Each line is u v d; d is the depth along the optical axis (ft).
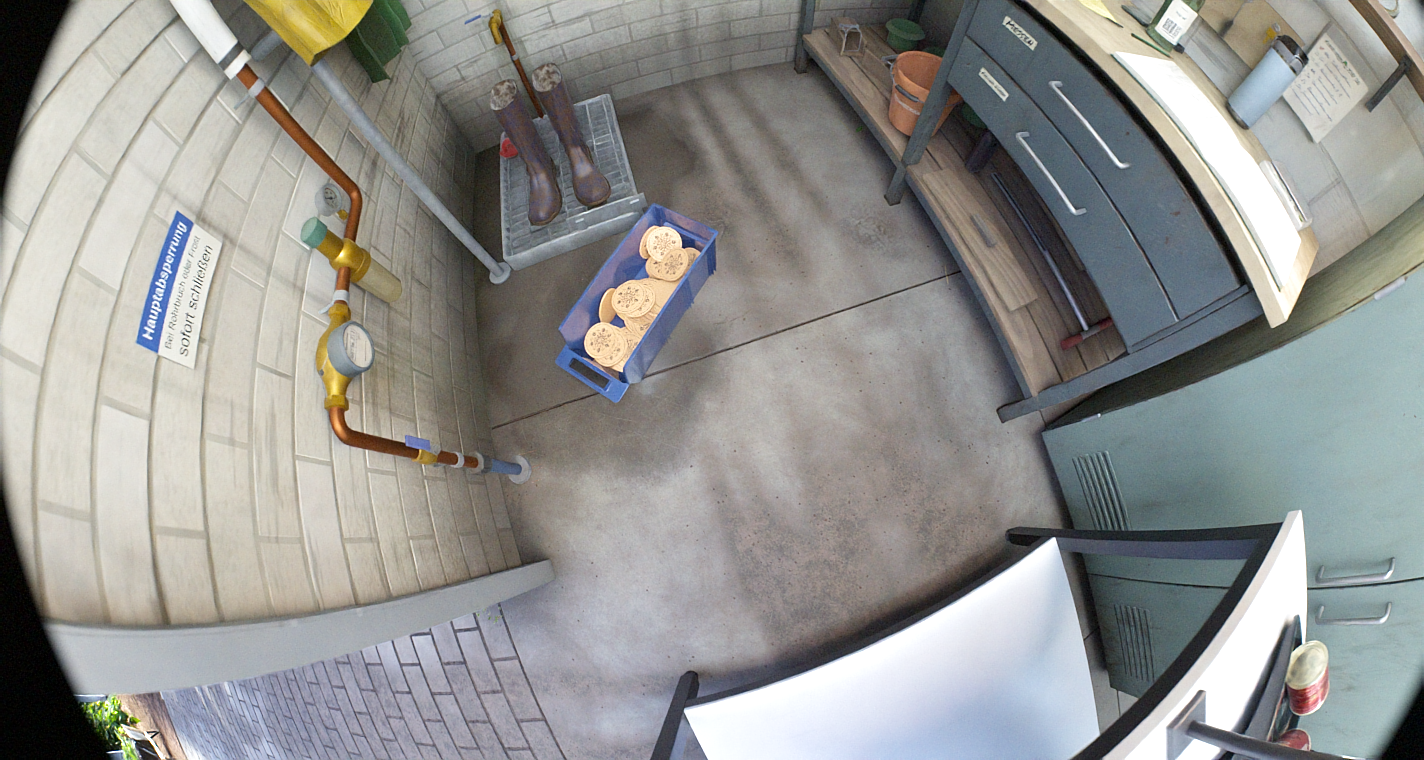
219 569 0.577
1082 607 2.831
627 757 2.459
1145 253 1.616
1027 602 2.285
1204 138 1.082
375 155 2.377
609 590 3.020
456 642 2.743
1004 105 2.198
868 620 2.944
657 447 3.436
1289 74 0.715
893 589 3.030
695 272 3.550
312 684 2.206
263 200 1.205
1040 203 3.553
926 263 4.045
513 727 2.482
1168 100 1.136
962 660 2.171
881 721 2.041
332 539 1.283
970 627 2.255
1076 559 3.011
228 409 0.881
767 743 2.003
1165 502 1.891
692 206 4.246
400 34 2.279
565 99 3.241
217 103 0.740
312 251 1.629
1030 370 2.985
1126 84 1.278
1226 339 1.787
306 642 0.720
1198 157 1.068
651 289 3.644
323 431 1.483
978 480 3.324
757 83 4.966
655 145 4.559
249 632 0.498
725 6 4.067
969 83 2.399
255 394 1.063
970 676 2.121
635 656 2.827
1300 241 0.941
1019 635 2.201
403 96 2.823
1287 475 0.921
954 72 2.482
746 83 4.964
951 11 4.039
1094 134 1.553
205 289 0.805
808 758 1.952
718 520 3.241
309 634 0.754
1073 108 1.608
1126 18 1.582
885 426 3.501
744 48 4.749
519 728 2.486
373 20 1.842
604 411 3.532
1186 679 0.570
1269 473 1.052
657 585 3.049
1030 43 1.745
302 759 1.601
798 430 3.492
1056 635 2.167
